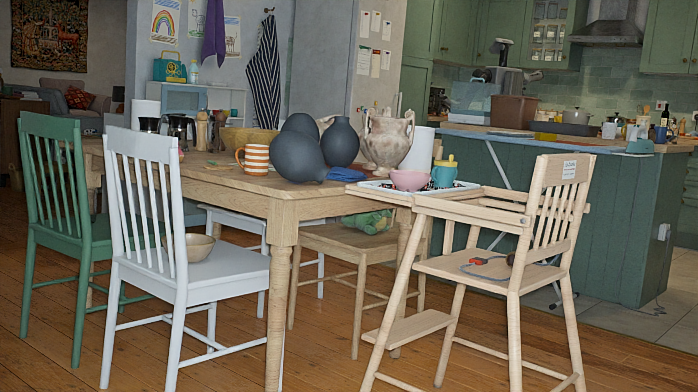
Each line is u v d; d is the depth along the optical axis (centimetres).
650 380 257.4
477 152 409.0
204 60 450.0
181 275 183.5
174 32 427.7
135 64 410.0
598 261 364.4
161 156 178.7
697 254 515.9
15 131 554.1
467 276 176.6
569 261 192.4
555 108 647.4
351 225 280.9
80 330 224.6
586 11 617.9
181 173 211.4
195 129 264.9
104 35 1051.6
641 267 349.7
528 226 159.4
